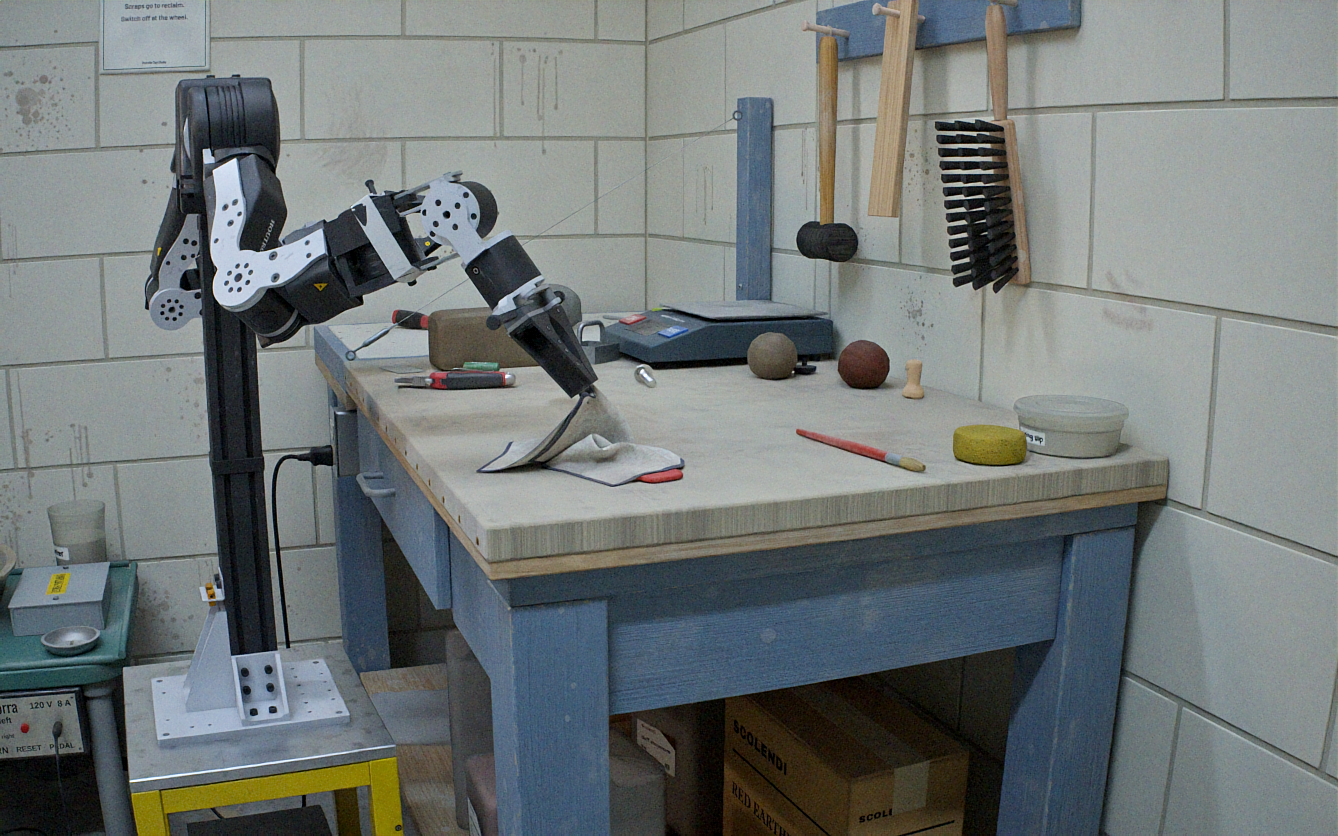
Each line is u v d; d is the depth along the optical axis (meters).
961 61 1.495
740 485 1.086
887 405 1.478
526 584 0.997
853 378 1.583
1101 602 1.228
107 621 1.978
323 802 2.213
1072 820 1.275
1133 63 1.204
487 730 1.746
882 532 1.088
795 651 1.119
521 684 1.011
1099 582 1.222
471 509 1.007
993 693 1.527
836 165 1.819
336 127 2.323
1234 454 1.120
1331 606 1.011
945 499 1.104
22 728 1.749
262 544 1.460
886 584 1.142
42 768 1.982
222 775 1.332
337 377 1.954
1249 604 1.109
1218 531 1.146
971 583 1.178
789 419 1.388
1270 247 1.056
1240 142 1.077
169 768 1.324
